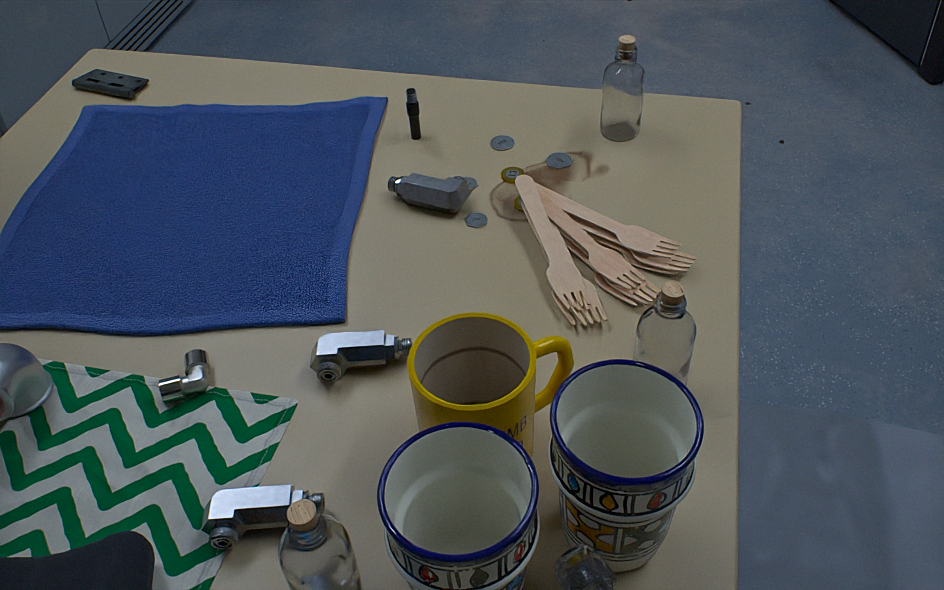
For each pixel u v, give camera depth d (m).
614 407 0.524
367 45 2.484
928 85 2.247
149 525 0.567
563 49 2.434
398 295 0.714
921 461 0.922
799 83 2.269
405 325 0.689
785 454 0.923
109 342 0.686
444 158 0.848
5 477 0.597
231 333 0.689
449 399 0.608
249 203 0.799
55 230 0.781
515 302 0.703
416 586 0.446
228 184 0.822
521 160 0.842
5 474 0.598
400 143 0.868
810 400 1.535
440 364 0.580
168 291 0.719
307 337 0.683
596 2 2.625
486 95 0.926
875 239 1.830
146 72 0.982
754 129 2.128
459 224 0.776
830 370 1.582
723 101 0.903
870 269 1.766
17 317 0.702
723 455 0.593
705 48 2.411
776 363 1.597
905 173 1.986
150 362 0.670
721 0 2.609
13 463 0.605
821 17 2.518
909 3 2.241
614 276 0.704
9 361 0.605
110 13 2.284
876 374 1.572
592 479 0.454
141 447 0.612
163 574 0.542
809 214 1.894
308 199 0.802
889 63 2.328
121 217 0.791
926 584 0.830
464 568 0.424
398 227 0.776
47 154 0.874
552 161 0.836
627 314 0.690
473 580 0.436
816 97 2.220
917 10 2.219
